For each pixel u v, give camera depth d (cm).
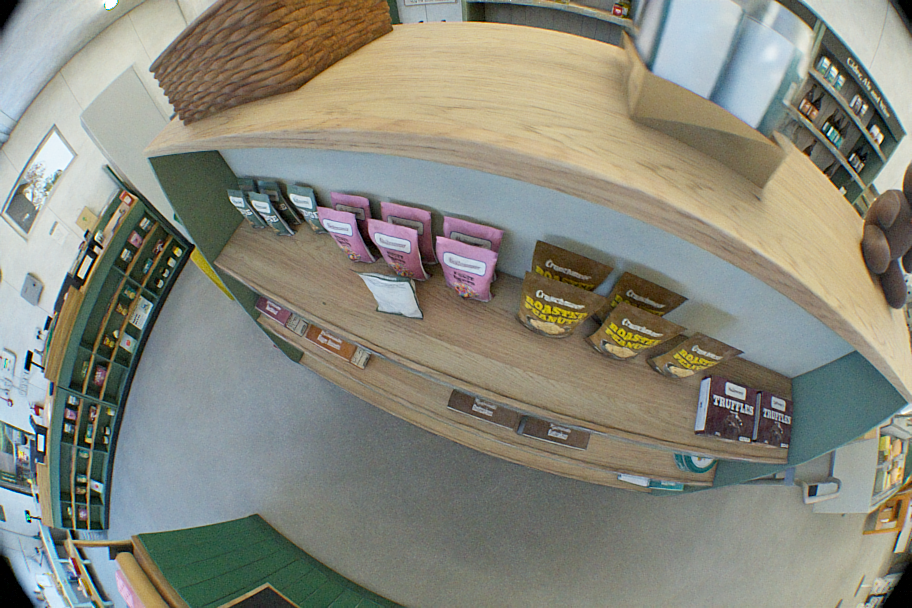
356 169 50.2
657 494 86.7
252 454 121.8
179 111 26.6
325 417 133.5
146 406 129.8
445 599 85.3
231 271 69.3
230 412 133.3
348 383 128.2
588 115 16.8
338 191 59.2
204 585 33.0
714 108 11.8
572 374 52.1
